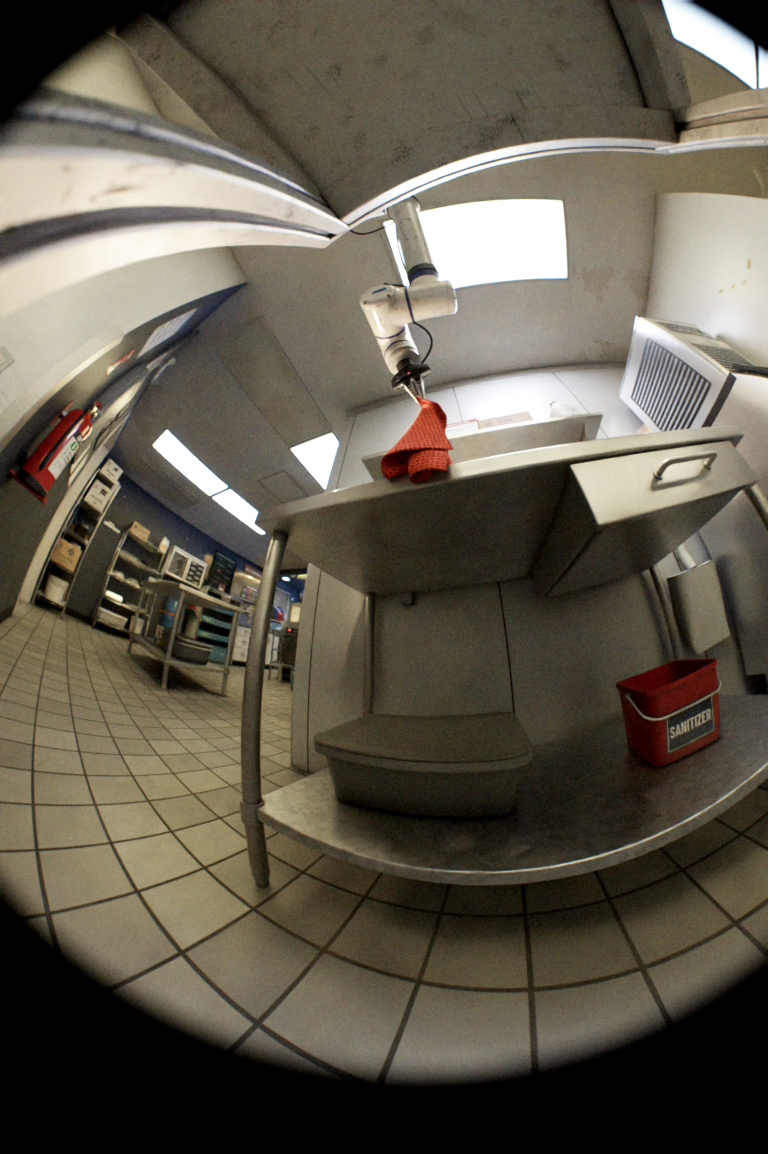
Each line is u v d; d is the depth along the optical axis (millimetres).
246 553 4559
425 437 432
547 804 206
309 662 888
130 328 350
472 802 232
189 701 902
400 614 923
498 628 792
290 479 2691
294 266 954
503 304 1254
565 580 550
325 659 882
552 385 1473
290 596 6046
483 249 941
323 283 1094
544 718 564
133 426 1582
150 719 449
